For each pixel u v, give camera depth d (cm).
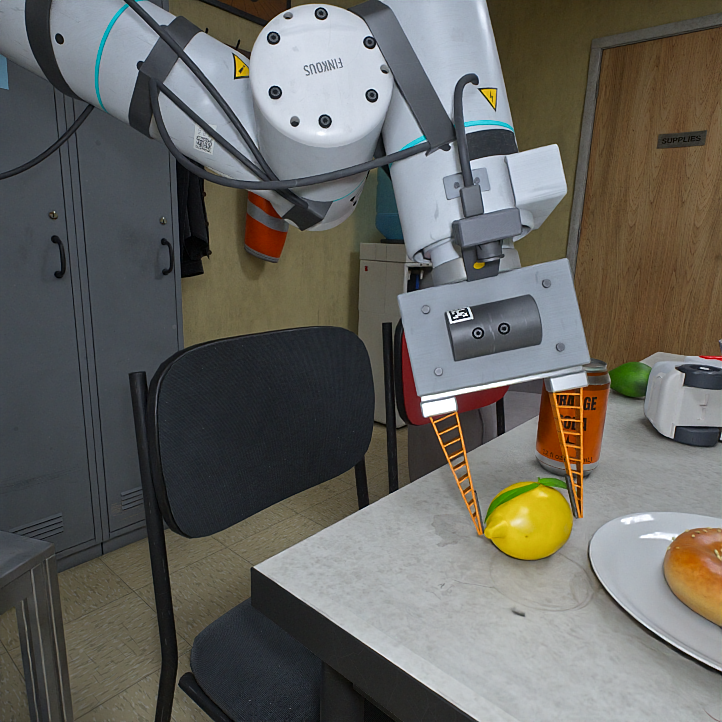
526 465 58.9
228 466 76.0
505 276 38.3
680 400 66.5
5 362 133.6
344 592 36.7
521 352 38.1
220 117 45.7
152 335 161.8
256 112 37.8
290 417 85.2
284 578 38.0
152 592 147.4
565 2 299.4
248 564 161.4
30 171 130.4
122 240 150.0
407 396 116.2
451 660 31.1
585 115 300.1
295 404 85.9
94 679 118.2
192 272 203.3
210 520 73.9
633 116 285.8
